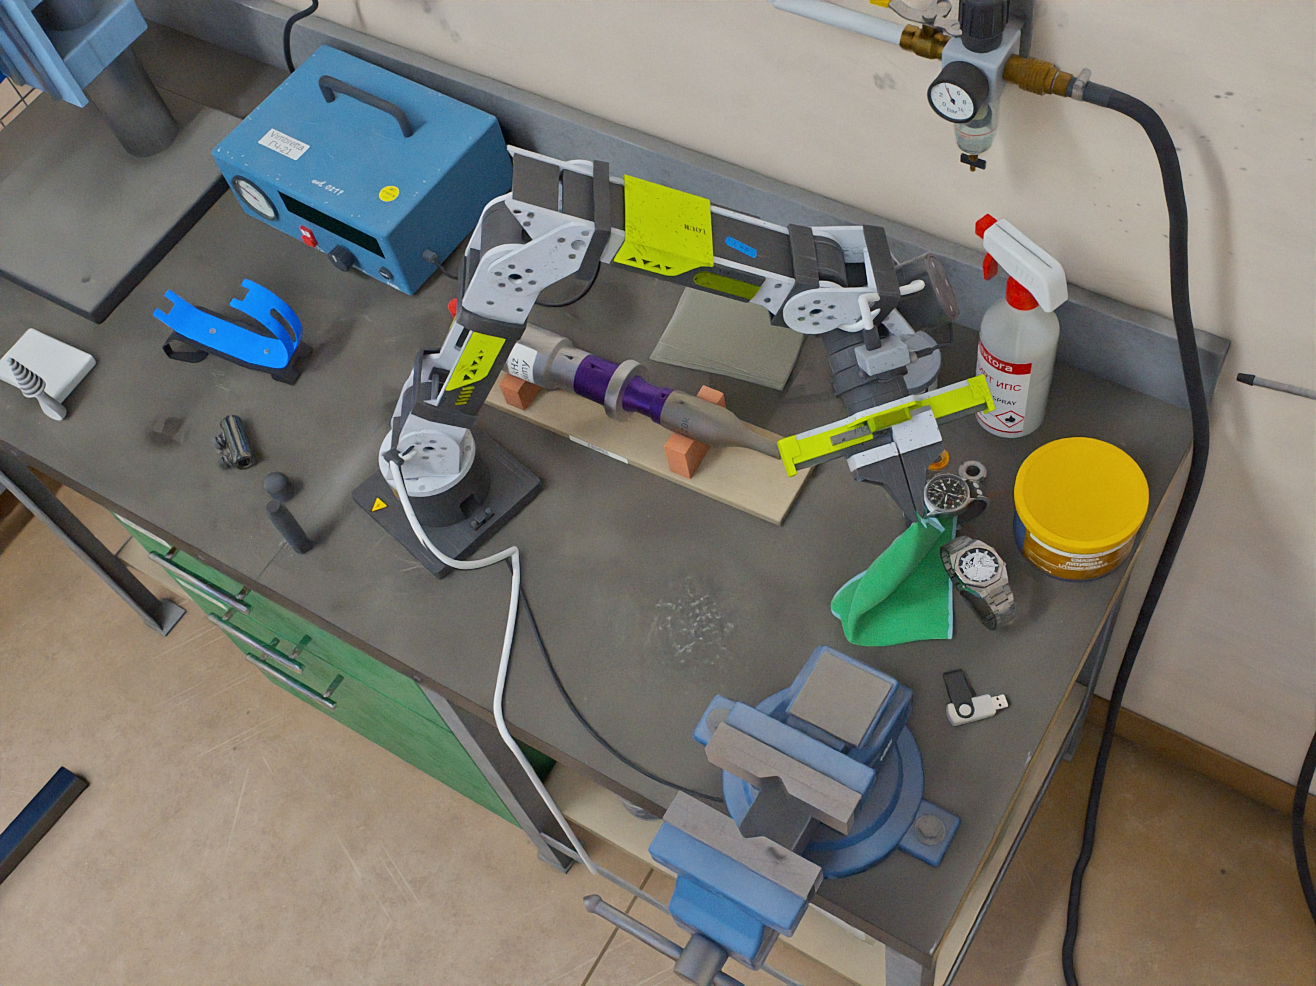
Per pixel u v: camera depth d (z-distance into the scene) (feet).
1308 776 5.769
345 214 4.943
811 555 4.422
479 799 6.568
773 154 4.743
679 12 4.426
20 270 5.391
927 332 4.813
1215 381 4.350
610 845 6.923
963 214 4.470
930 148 4.309
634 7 4.523
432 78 5.353
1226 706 6.120
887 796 3.878
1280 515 4.836
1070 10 3.618
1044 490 4.171
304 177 5.063
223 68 5.982
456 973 6.692
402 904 6.898
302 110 5.249
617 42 4.711
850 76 4.245
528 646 4.379
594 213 3.477
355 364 5.052
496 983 6.645
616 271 5.126
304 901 6.967
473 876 6.927
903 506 3.930
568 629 4.393
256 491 4.815
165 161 5.607
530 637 4.395
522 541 4.580
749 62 4.438
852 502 4.503
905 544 4.009
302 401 4.994
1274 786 6.438
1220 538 5.136
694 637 4.325
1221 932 6.363
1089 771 6.819
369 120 5.176
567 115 5.108
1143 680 6.340
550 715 4.249
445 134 5.088
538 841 6.584
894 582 4.101
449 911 6.851
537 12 4.814
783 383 4.759
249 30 5.809
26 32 4.837
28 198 5.594
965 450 4.551
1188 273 4.145
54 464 4.985
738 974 6.529
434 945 6.774
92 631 7.934
